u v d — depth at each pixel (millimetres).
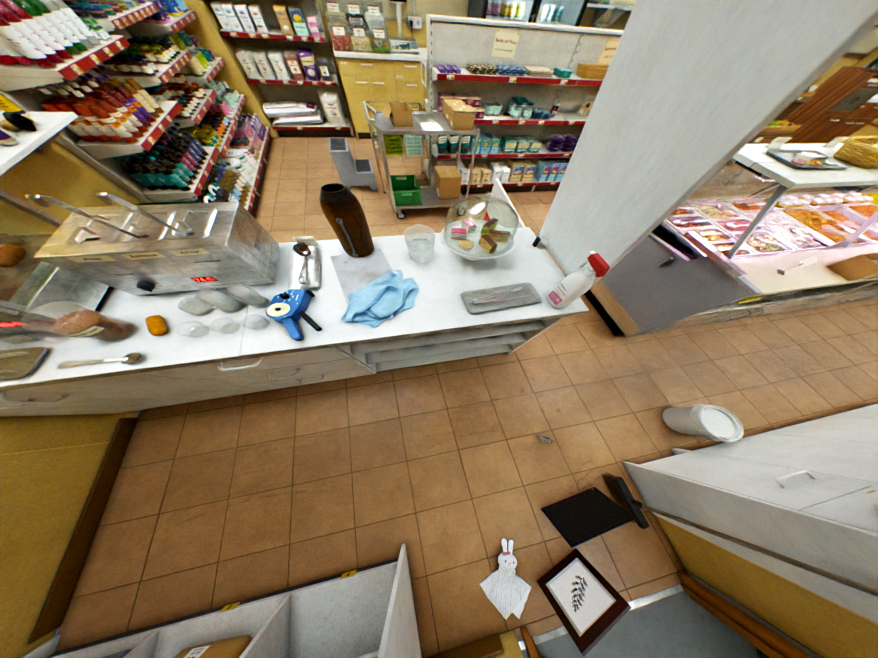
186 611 953
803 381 1716
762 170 928
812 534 684
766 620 853
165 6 1893
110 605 948
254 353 664
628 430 1448
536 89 2090
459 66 1860
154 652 828
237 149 2311
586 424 1450
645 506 1099
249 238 705
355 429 1349
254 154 2532
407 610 894
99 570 996
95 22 1266
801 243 1414
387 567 980
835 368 1796
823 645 723
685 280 1265
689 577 1079
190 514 1109
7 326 599
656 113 442
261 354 676
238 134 2494
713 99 362
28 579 873
